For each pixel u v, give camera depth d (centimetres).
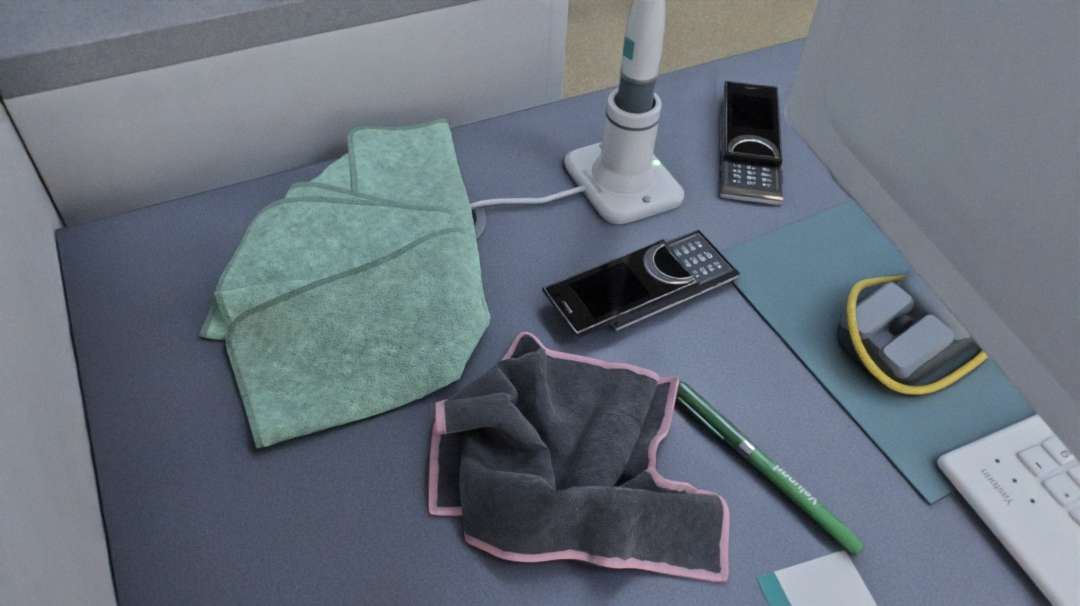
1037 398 24.8
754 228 64.8
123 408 52.0
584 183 66.2
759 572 47.0
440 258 56.9
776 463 51.6
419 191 64.8
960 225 24.8
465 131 70.8
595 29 220.1
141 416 51.7
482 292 58.0
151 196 68.0
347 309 55.7
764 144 68.8
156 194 68.1
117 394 52.6
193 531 47.1
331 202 61.2
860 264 62.5
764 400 54.5
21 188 55.5
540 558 45.7
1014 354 25.3
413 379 52.9
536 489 45.1
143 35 59.0
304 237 60.0
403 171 66.6
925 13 24.4
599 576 46.5
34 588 33.1
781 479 49.7
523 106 78.6
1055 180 20.2
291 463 50.1
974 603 46.4
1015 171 21.5
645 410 52.7
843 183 31.1
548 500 44.7
